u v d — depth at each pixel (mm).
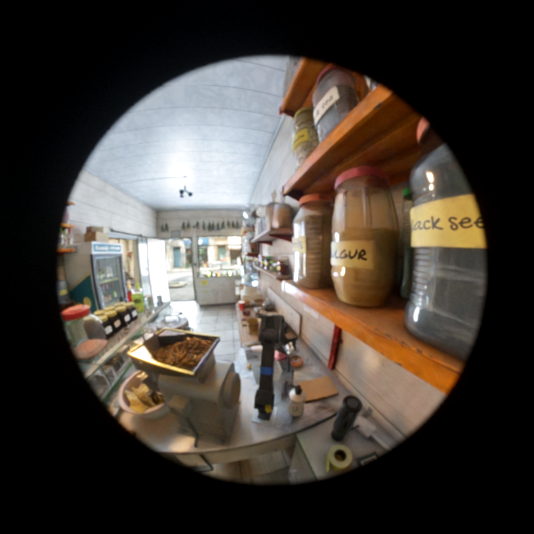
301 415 450
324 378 634
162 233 3783
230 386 356
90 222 1338
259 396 444
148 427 305
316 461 265
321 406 483
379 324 182
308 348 934
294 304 1203
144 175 1765
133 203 2434
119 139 887
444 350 89
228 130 1244
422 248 127
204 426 333
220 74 575
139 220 2761
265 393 447
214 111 947
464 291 77
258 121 1147
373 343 173
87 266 1067
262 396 446
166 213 3741
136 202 2543
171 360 335
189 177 2181
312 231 389
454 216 80
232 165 2000
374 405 396
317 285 401
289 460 534
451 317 88
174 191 2622
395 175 314
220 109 936
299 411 442
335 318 261
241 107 944
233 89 735
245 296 2125
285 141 1143
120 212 2044
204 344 406
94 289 1128
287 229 980
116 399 345
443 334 93
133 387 393
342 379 607
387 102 101
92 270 1098
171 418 377
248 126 1213
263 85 718
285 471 537
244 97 832
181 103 765
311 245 396
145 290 3006
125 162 1297
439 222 97
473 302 68
